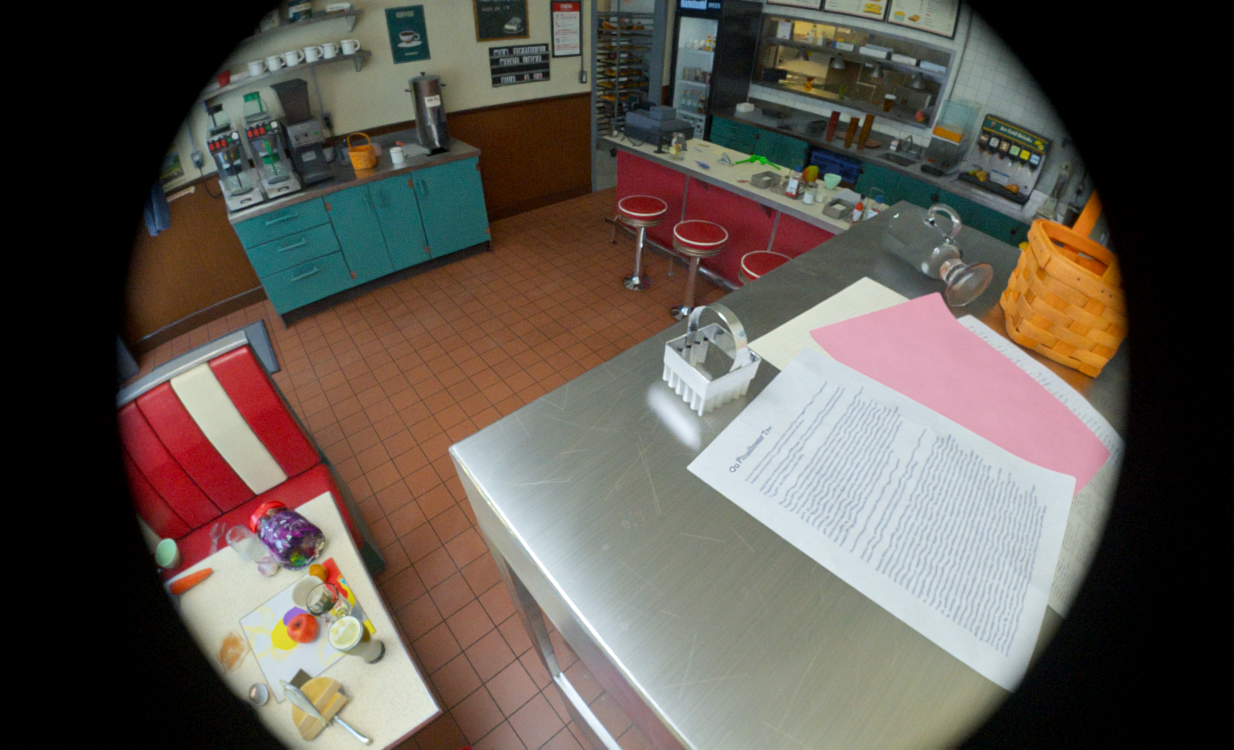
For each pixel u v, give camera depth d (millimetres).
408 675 916
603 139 3510
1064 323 439
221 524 1427
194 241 2689
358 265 3093
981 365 454
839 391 417
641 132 3419
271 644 920
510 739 1389
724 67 4286
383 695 878
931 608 267
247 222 2440
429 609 1704
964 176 3291
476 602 1739
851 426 384
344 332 2982
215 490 1386
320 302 3122
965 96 3267
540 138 4175
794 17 4003
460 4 3032
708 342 424
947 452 363
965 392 420
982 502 326
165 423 1188
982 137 3091
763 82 4552
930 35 3215
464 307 3240
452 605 1723
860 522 316
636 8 5295
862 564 292
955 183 3211
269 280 2713
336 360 2768
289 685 782
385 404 2509
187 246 2667
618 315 3236
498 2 3190
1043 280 441
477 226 3587
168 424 1196
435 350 2874
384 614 1011
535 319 3162
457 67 3306
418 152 3115
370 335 2966
